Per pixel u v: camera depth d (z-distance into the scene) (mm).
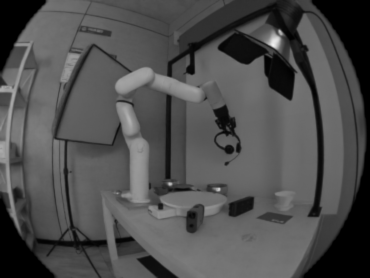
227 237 426
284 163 844
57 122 757
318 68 655
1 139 874
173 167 1858
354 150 509
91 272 865
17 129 1017
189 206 611
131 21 1841
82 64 739
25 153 1063
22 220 857
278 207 574
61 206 1232
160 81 807
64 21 1286
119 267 819
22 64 741
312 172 686
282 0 321
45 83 1223
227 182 1173
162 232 479
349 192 495
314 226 341
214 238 428
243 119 1112
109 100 1082
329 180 587
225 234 448
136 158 801
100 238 1411
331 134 607
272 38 382
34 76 1134
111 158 1621
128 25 1814
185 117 1754
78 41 1429
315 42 638
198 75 1514
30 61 970
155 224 545
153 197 896
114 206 721
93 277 806
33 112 1143
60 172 1284
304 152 744
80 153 1433
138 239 524
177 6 1825
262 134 985
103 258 1139
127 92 758
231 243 384
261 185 951
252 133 1046
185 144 1723
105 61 895
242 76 1127
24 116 1065
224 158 1220
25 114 1063
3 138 893
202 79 1468
